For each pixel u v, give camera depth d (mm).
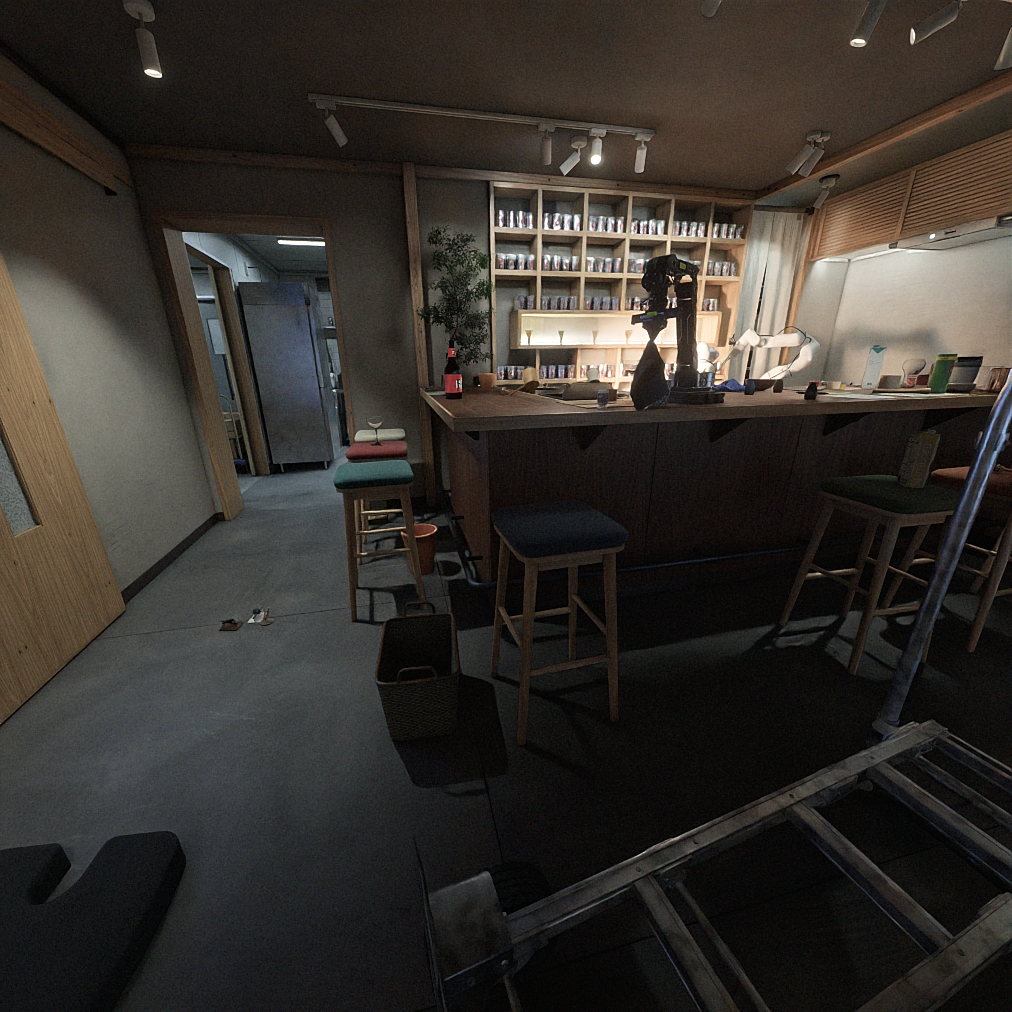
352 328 3115
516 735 1379
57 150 1922
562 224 3195
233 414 4904
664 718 1436
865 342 3807
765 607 2067
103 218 2289
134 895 901
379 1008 799
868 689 1547
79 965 798
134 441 2381
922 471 1510
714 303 3620
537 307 3313
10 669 1494
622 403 1855
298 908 948
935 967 636
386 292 3088
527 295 3459
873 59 1906
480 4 1581
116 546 2157
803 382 4179
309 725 1430
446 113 2239
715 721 1421
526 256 3206
